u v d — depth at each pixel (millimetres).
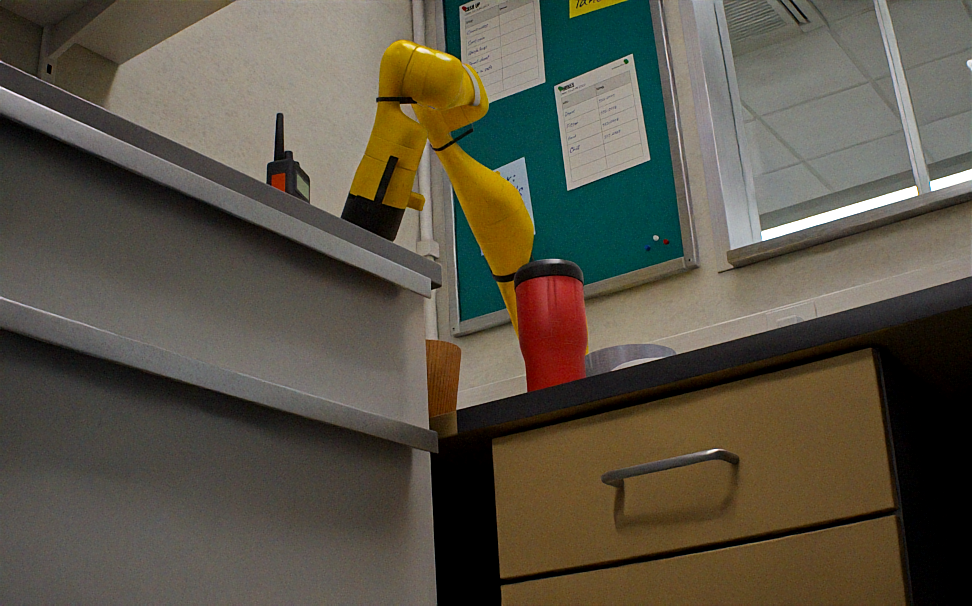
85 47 1791
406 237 2377
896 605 1058
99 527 942
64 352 958
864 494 1106
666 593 1196
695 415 1231
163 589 979
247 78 2100
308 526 1143
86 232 1008
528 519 1311
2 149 951
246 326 1144
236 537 1063
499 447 1357
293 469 1147
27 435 907
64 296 972
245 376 1080
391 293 1345
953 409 1380
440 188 2445
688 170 2127
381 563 1215
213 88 2021
